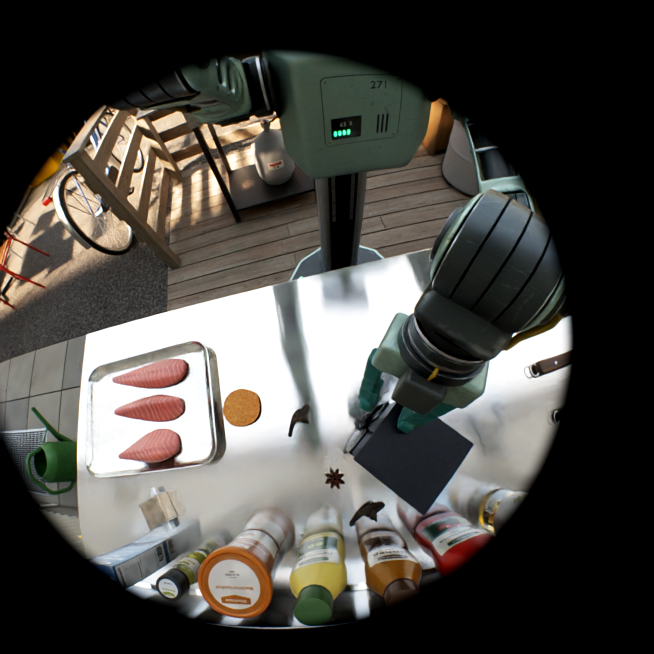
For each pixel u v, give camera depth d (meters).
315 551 0.307
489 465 0.353
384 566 0.252
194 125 1.117
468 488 0.350
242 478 0.425
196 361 0.511
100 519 0.445
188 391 0.493
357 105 0.369
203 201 1.977
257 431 0.447
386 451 0.301
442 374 0.175
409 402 0.200
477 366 0.165
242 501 0.412
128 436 0.487
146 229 1.438
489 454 0.359
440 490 0.273
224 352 0.511
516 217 0.103
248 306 0.536
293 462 0.418
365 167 0.486
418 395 0.188
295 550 0.371
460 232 0.117
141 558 0.346
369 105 0.368
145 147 2.543
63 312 1.913
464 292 0.130
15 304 2.143
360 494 0.382
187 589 0.304
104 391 0.534
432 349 0.170
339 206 0.820
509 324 0.120
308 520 0.383
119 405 0.514
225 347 0.514
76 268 2.062
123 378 0.524
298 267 1.272
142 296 1.771
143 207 1.566
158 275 1.806
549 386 0.365
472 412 0.385
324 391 0.446
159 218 1.758
